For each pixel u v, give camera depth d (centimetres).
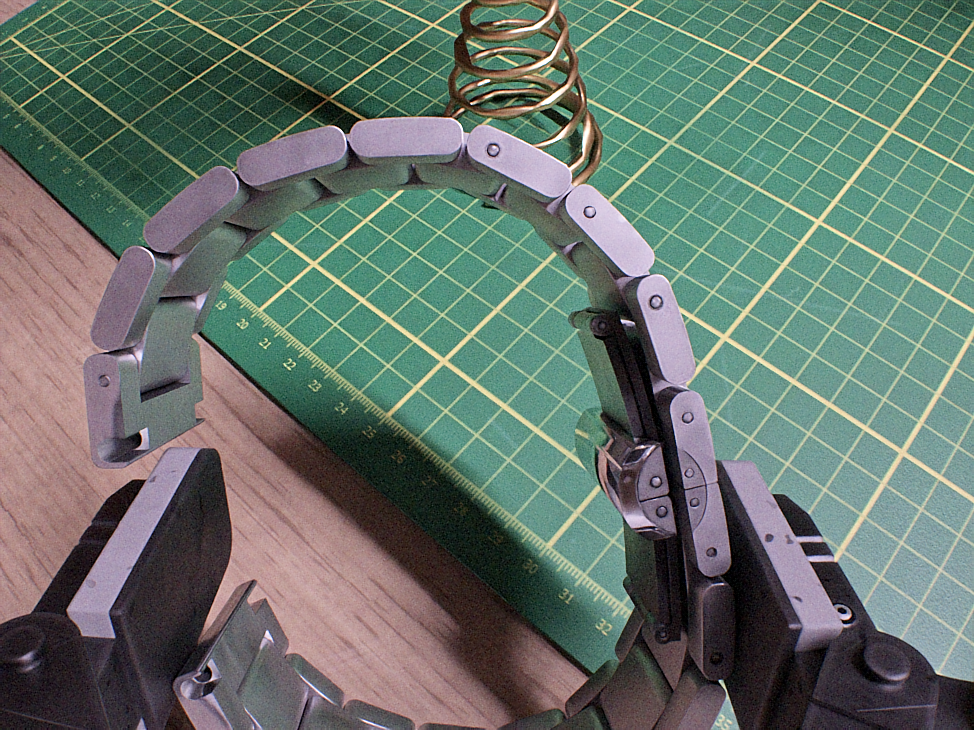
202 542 10.7
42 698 6.8
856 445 17.0
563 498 16.9
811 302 19.1
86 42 27.7
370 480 17.5
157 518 9.5
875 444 17.0
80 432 19.0
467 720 14.9
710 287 19.5
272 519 17.4
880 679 7.2
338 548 16.9
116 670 8.2
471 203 21.6
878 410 17.4
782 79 23.5
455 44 19.8
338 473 17.9
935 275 19.2
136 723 8.7
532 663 15.4
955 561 15.4
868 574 15.5
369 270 20.6
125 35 27.6
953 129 22.0
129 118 24.9
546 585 15.9
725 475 10.8
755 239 20.2
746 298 19.3
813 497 16.4
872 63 23.7
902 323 18.5
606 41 25.0
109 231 22.2
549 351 18.9
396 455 17.7
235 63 25.9
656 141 22.4
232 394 19.2
